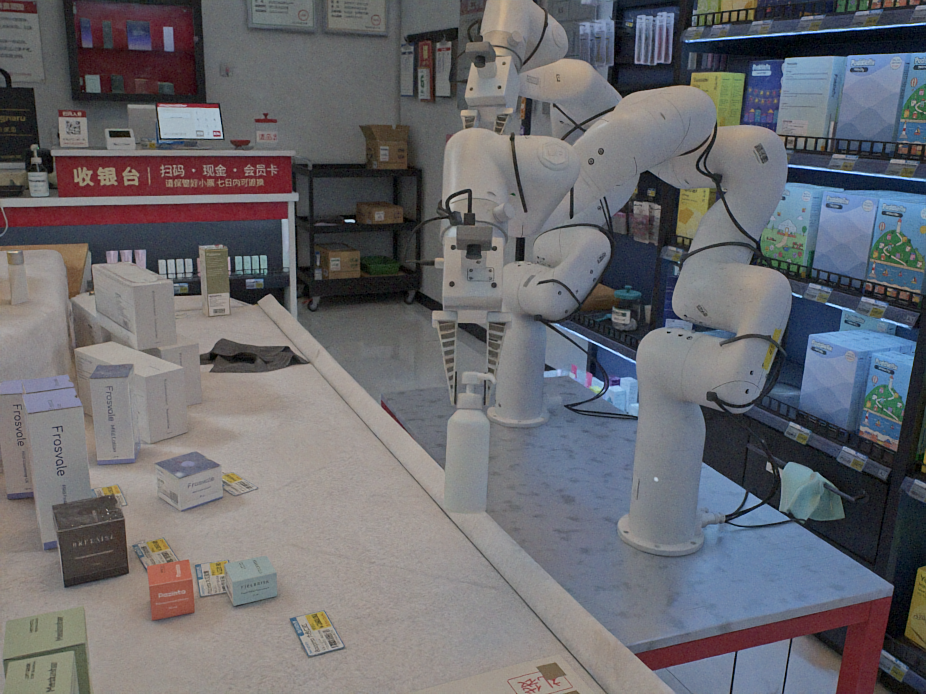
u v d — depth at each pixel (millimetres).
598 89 1522
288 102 5313
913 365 1795
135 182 3216
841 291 1953
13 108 4500
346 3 5252
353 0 5264
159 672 812
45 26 4685
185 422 1374
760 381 1119
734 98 2322
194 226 3481
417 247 5415
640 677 783
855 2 1983
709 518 1257
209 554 1021
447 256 904
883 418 1953
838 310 2458
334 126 5468
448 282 891
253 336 1939
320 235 5621
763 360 1113
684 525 1219
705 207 2390
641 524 1232
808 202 2052
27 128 4551
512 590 964
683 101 1084
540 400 1694
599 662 825
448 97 4773
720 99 2303
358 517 1120
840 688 1213
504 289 1628
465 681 802
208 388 1591
